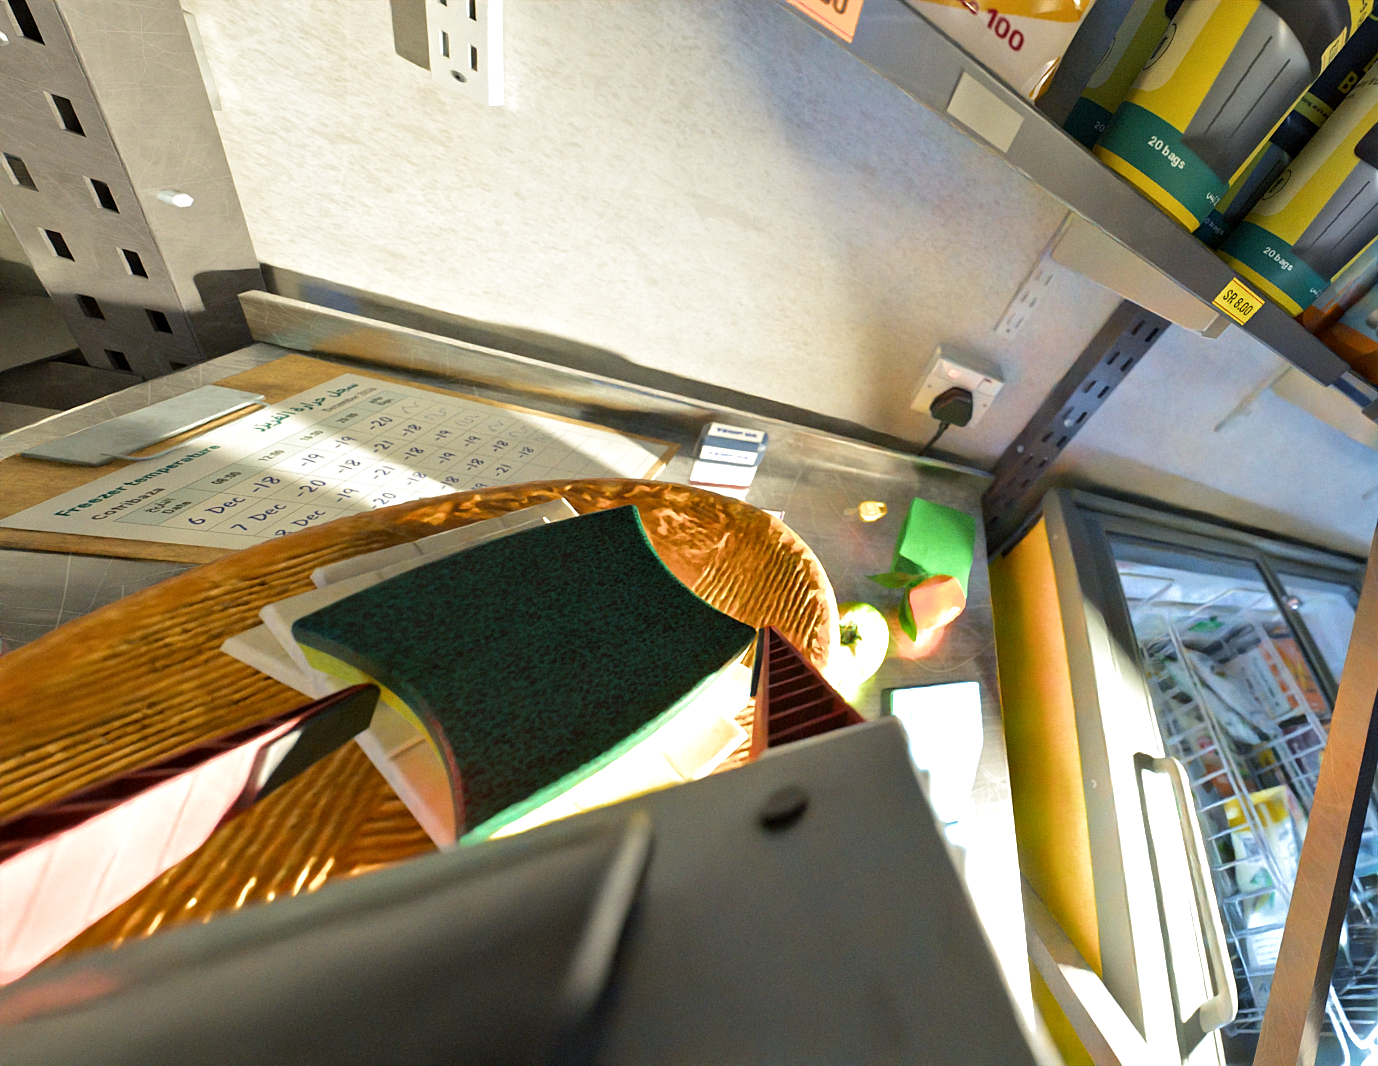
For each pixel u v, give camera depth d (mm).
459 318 371
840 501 472
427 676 113
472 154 309
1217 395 679
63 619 194
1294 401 637
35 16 206
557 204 338
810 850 54
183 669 118
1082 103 223
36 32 229
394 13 262
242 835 106
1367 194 197
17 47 210
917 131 363
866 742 76
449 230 332
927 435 587
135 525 220
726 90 319
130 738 107
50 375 292
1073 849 371
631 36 291
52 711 105
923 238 420
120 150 237
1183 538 708
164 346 295
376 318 357
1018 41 141
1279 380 670
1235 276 189
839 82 331
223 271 295
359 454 286
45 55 213
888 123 355
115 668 112
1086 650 438
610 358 422
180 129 253
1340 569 1080
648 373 441
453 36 265
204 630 123
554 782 111
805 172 363
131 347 291
